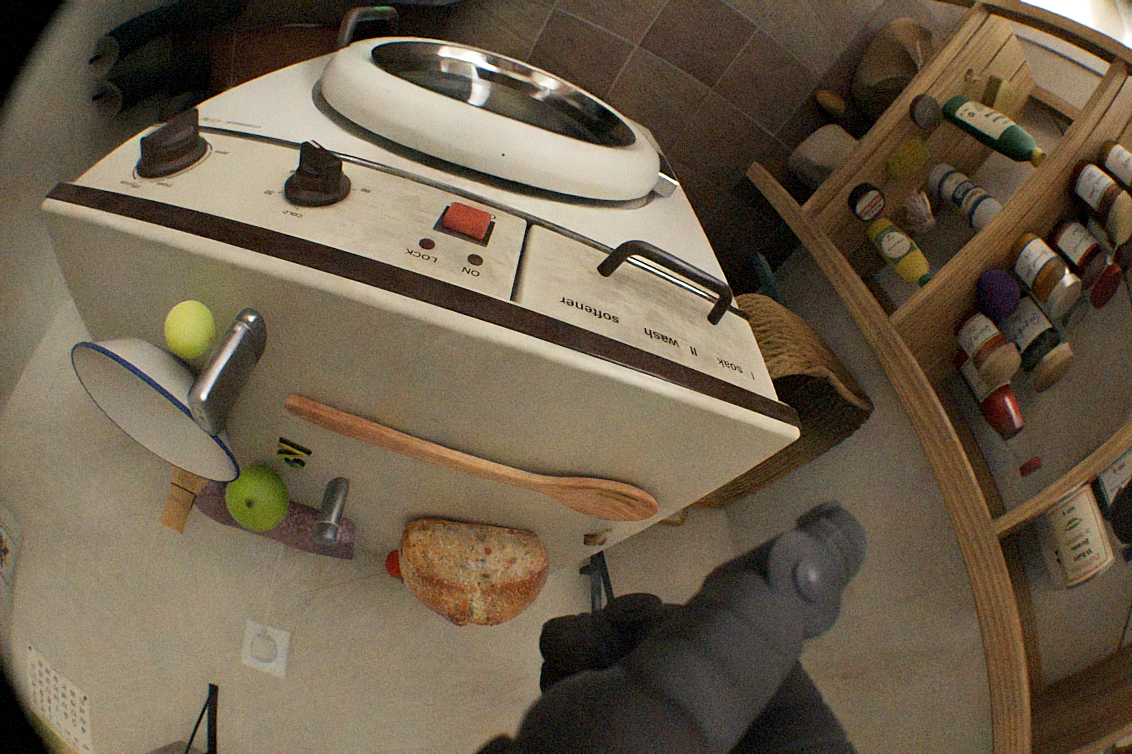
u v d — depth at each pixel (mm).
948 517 517
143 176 108
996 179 483
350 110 237
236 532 474
